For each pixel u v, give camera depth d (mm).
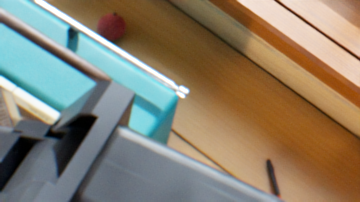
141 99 519
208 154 670
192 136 677
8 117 551
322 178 696
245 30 732
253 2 636
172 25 759
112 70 527
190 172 299
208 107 705
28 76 500
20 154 356
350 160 722
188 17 774
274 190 661
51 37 528
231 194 300
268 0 645
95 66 478
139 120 507
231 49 765
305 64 632
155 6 768
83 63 475
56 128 332
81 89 508
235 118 708
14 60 505
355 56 639
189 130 681
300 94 757
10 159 350
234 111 713
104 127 293
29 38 476
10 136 358
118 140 296
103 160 288
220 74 738
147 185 288
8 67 499
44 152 336
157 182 291
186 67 728
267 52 734
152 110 517
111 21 696
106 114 297
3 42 511
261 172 677
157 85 533
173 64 725
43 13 541
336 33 647
